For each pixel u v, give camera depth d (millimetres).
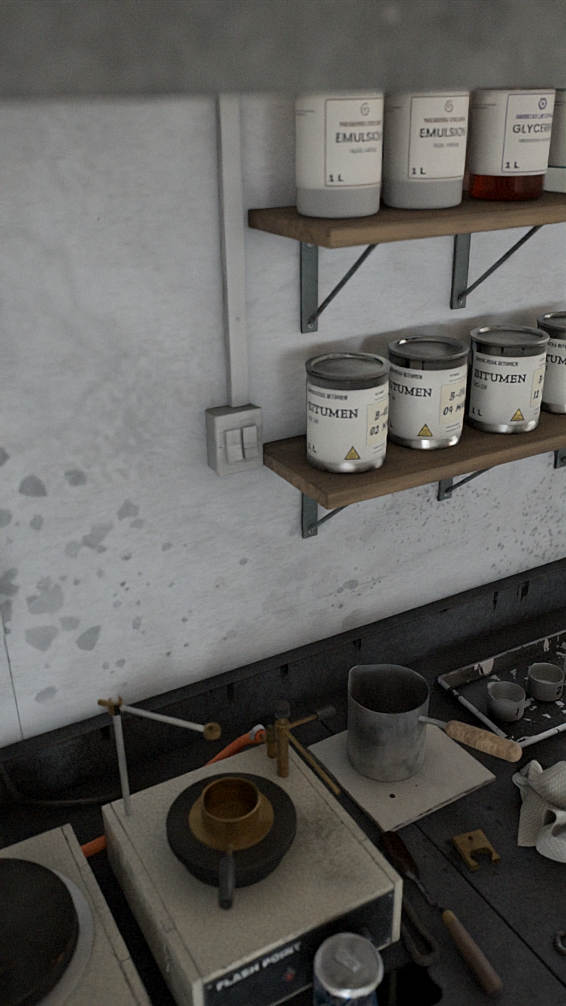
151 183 1052
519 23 474
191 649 1342
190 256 1110
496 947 1044
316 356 1180
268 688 1408
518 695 1433
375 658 1504
